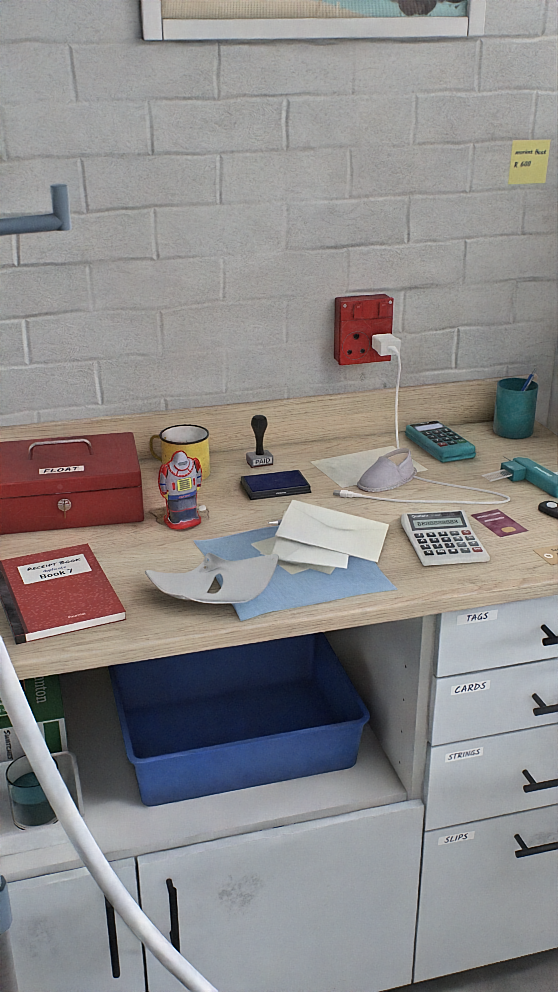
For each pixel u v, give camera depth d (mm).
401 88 1746
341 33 1663
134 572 1513
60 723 1724
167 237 1746
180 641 1357
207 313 1822
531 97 1815
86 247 1717
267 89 1688
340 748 1678
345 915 1699
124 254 1739
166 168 1698
